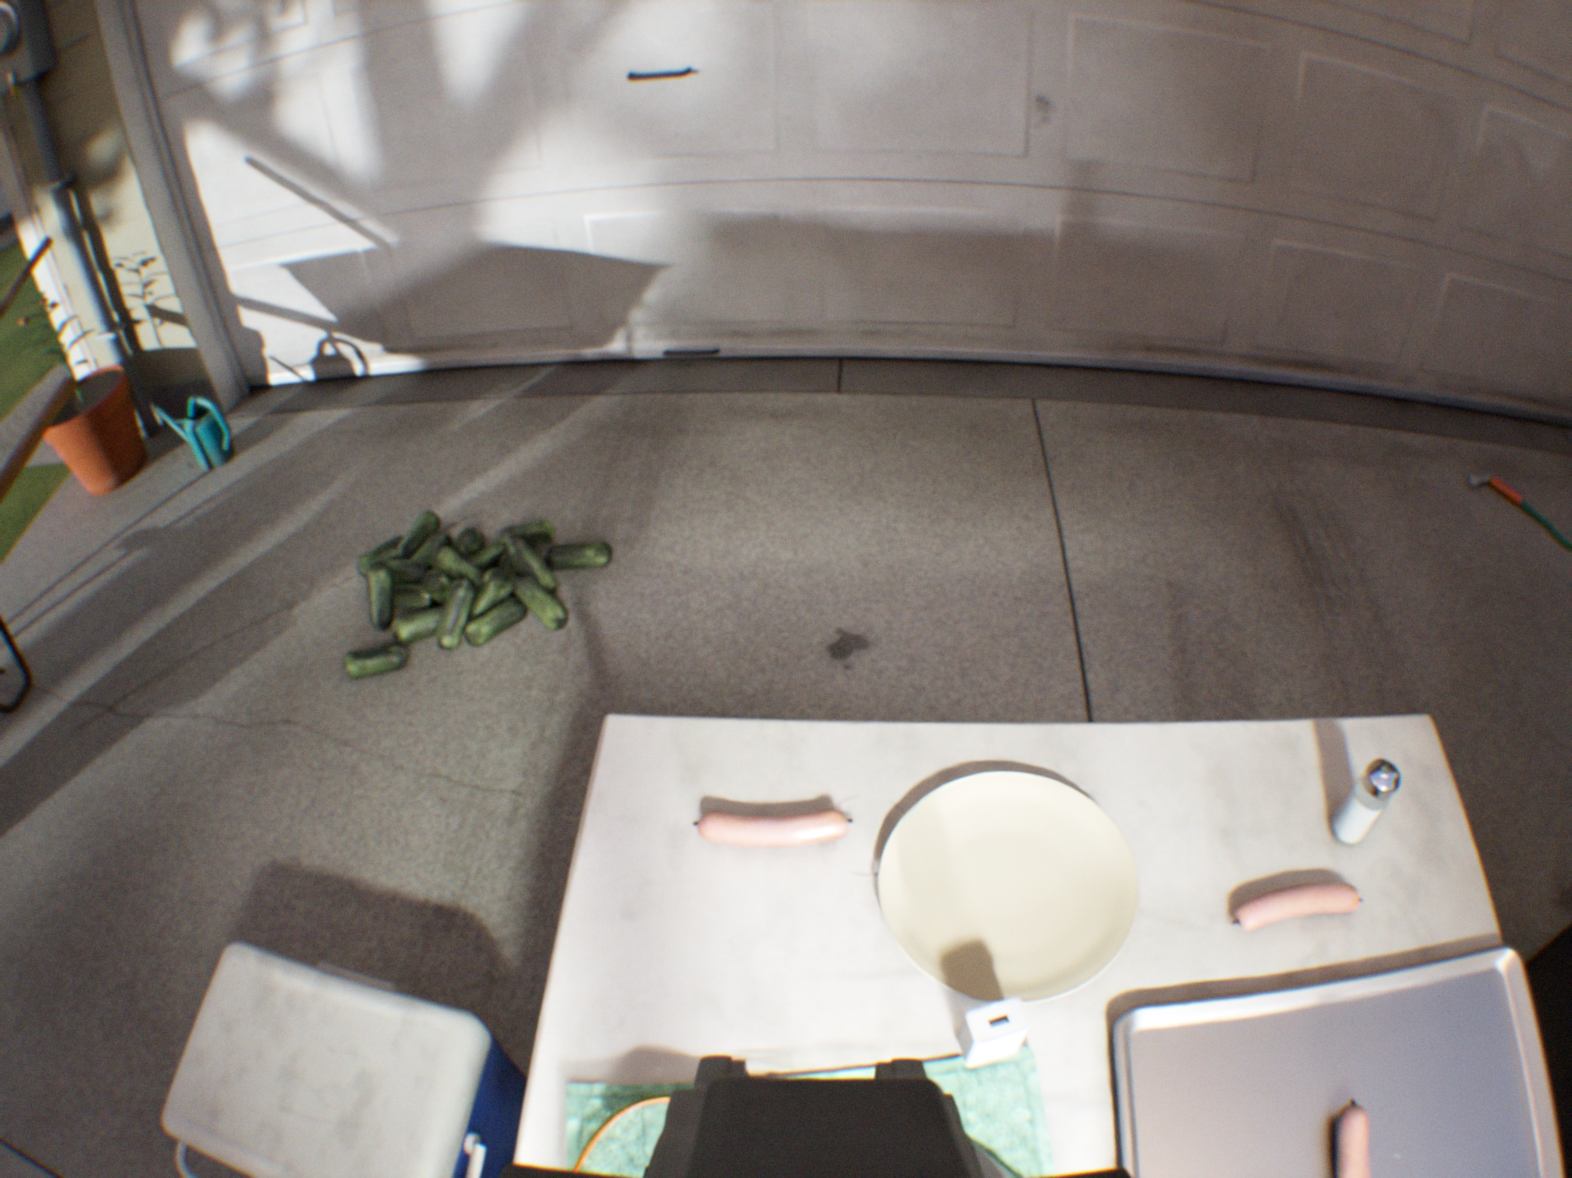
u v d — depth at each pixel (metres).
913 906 0.671
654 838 0.735
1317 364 2.291
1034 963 0.631
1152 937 0.643
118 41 1.711
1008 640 1.770
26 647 1.902
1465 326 2.092
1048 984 0.612
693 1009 0.631
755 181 2.136
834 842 0.725
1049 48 1.806
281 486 2.280
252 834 1.518
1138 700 1.648
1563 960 0.926
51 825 1.513
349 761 1.636
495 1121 0.997
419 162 2.119
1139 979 0.620
